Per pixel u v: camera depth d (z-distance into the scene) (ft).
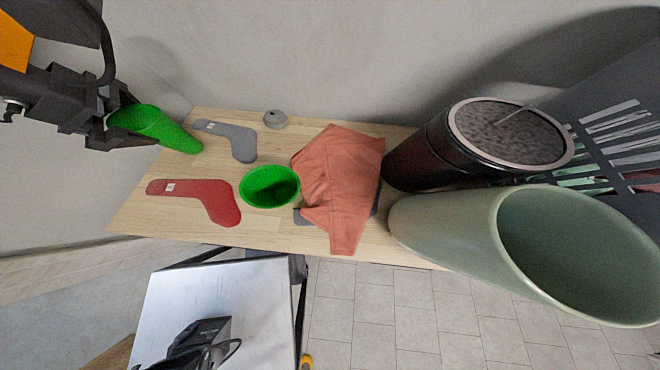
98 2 0.398
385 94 0.895
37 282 0.624
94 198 0.762
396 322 2.849
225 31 0.654
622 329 2.890
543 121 0.498
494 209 0.338
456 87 0.800
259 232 0.785
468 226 0.366
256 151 0.982
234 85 0.953
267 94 0.999
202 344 0.872
